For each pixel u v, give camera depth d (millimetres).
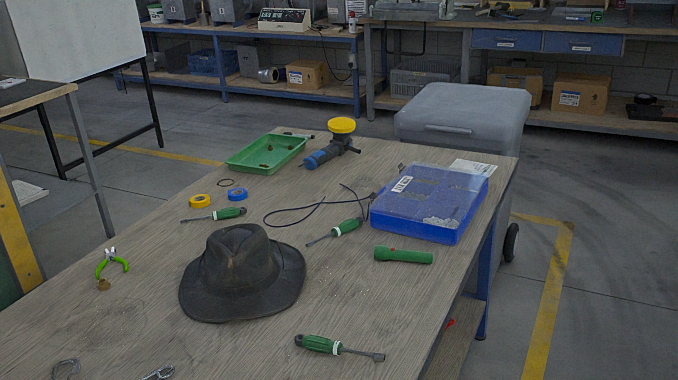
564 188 3399
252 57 5210
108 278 1453
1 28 3138
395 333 1213
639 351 2189
